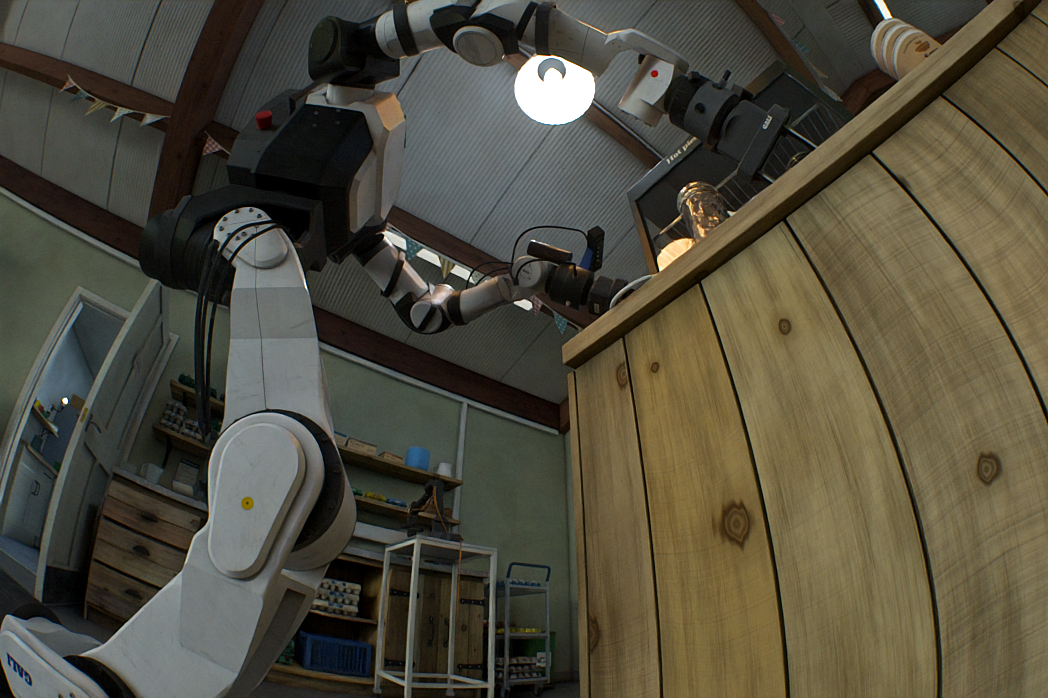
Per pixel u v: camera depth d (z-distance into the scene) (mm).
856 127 347
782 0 2239
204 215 507
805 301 383
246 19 1825
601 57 514
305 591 366
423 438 3600
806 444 333
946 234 259
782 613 287
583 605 466
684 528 406
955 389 226
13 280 1615
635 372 561
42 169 1887
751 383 408
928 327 261
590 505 533
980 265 223
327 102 647
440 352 4028
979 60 209
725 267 492
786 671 251
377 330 3754
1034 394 158
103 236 2329
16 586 168
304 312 458
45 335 1773
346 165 617
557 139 2913
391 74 661
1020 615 101
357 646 2023
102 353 3459
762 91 832
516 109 2730
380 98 681
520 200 3188
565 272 887
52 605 832
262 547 277
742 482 374
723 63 2611
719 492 391
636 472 493
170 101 2092
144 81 1907
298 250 554
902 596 202
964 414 213
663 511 438
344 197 633
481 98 2644
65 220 2075
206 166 2502
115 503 1445
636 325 593
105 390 1524
